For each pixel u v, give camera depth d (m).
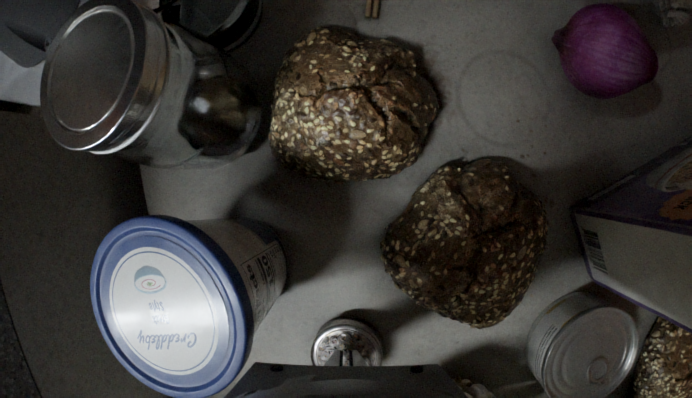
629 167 0.220
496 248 0.190
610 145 0.220
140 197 0.285
